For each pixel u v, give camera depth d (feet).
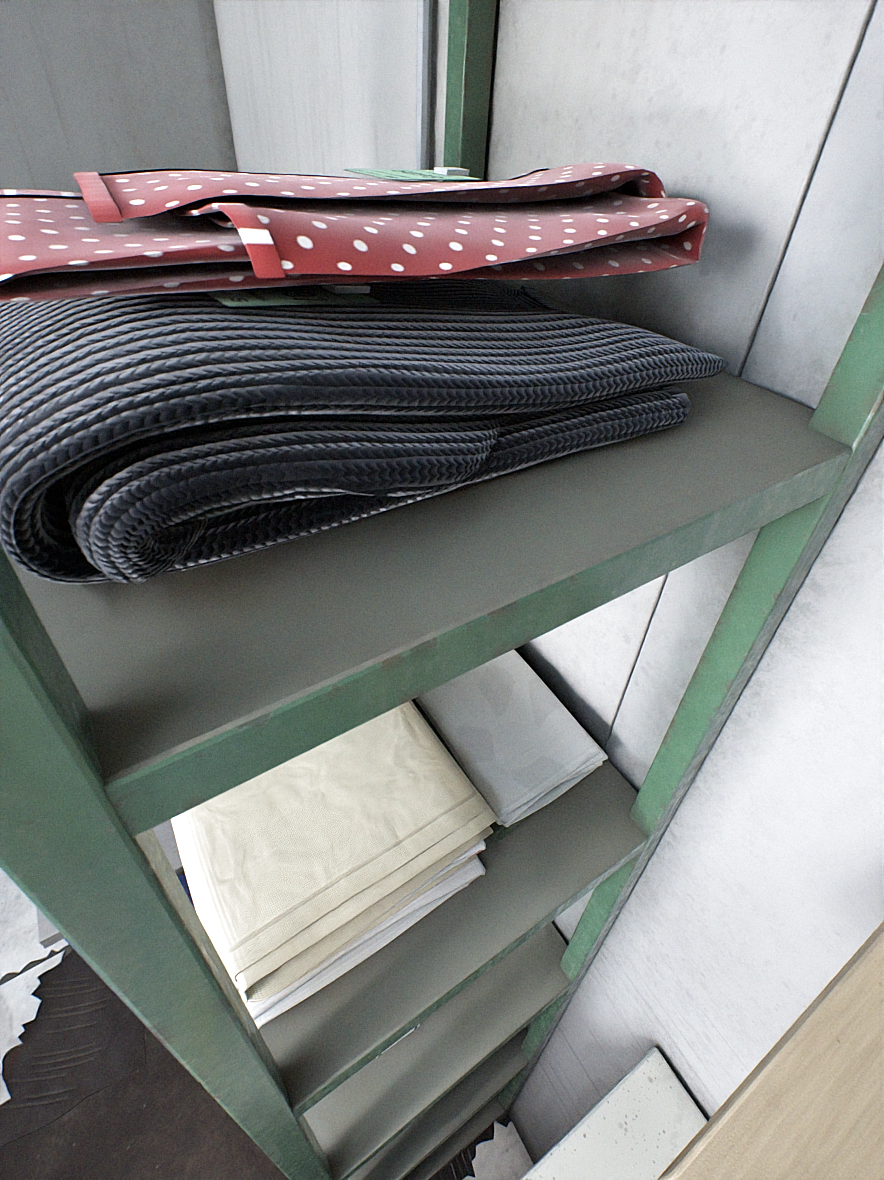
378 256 0.586
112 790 0.410
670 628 1.340
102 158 2.675
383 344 0.631
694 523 0.676
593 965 2.185
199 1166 3.718
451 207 0.820
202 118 2.791
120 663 0.486
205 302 0.607
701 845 1.469
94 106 2.569
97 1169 3.694
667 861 1.608
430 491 0.662
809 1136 0.709
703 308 1.041
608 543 0.632
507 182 0.869
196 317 0.567
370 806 1.282
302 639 0.512
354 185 0.720
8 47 2.343
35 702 0.336
